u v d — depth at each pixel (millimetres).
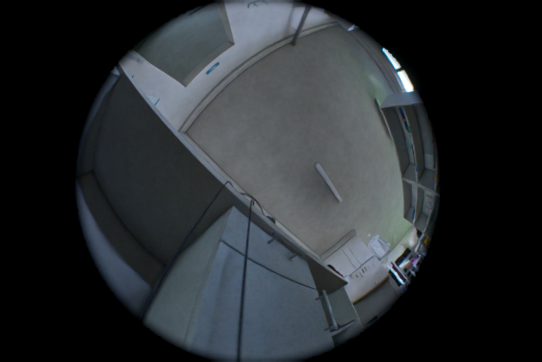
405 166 1004
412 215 1033
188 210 396
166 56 1437
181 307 108
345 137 2143
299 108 2006
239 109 2018
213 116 2044
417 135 548
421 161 639
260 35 1042
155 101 942
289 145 2221
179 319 81
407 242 3111
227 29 715
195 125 2080
